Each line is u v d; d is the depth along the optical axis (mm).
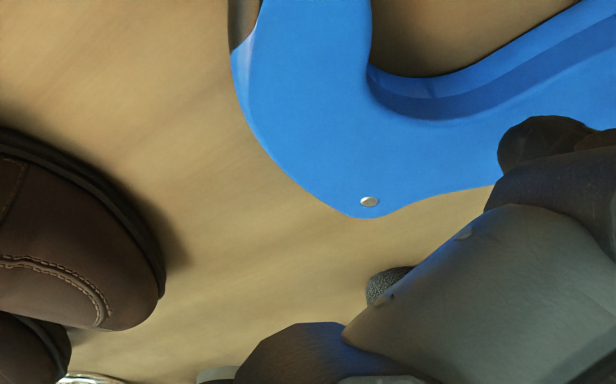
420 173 178
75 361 409
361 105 159
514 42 161
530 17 158
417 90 172
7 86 203
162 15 171
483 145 165
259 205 240
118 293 244
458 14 159
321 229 247
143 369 405
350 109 161
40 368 322
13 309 243
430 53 171
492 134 162
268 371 50
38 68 195
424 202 225
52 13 176
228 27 152
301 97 160
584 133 89
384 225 239
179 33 176
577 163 51
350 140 171
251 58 151
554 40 151
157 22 174
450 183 180
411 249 250
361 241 251
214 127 207
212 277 292
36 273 220
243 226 253
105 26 177
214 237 263
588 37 144
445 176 178
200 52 181
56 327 332
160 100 199
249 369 56
